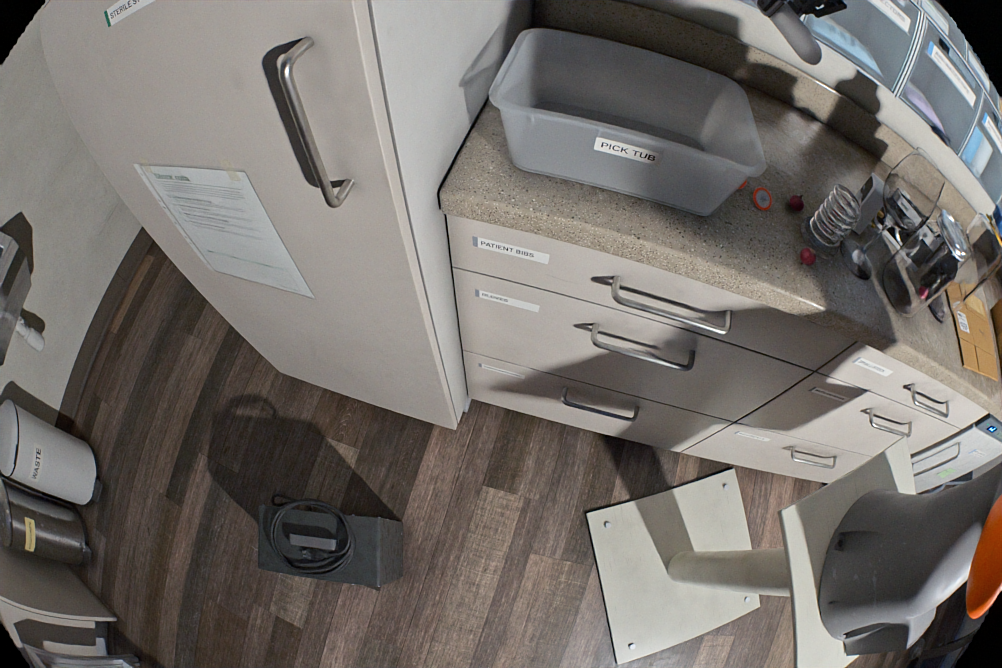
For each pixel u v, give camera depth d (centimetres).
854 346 50.7
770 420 82.2
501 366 96.9
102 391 132.3
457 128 50.6
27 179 72.7
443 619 109.0
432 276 59.7
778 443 92.5
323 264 55.9
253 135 35.3
